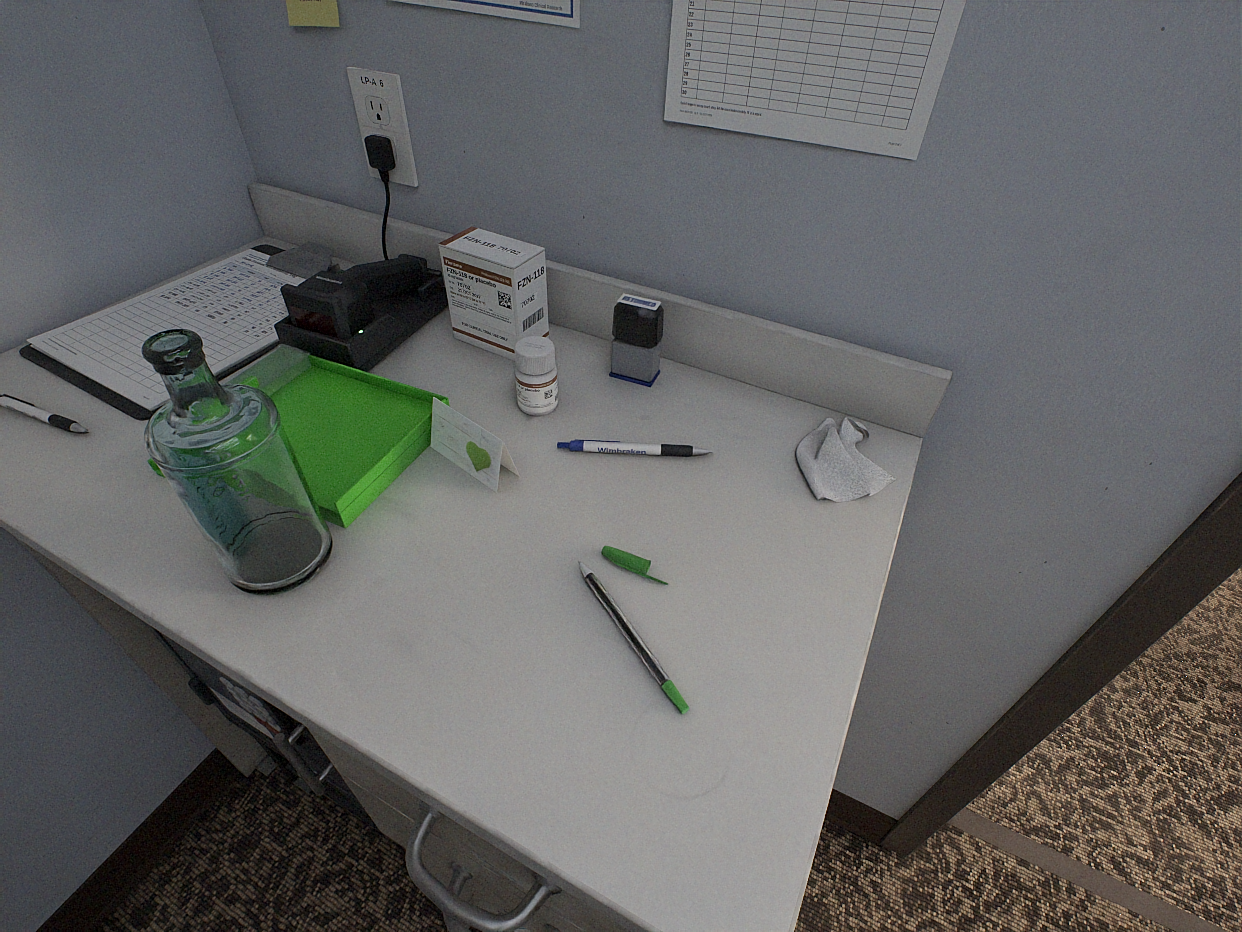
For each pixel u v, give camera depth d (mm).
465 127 663
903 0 437
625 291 665
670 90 543
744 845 348
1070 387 542
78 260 708
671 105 550
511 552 492
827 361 606
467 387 645
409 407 589
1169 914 1090
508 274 611
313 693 403
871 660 879
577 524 515
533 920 542
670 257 645
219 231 841
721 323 635
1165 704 1385
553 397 608
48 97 634
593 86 575
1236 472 520
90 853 987
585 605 459
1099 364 520
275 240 880
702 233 614
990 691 808
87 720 908
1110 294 487
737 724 398
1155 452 541
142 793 1040
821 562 495
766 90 511
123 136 705
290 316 635
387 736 385
